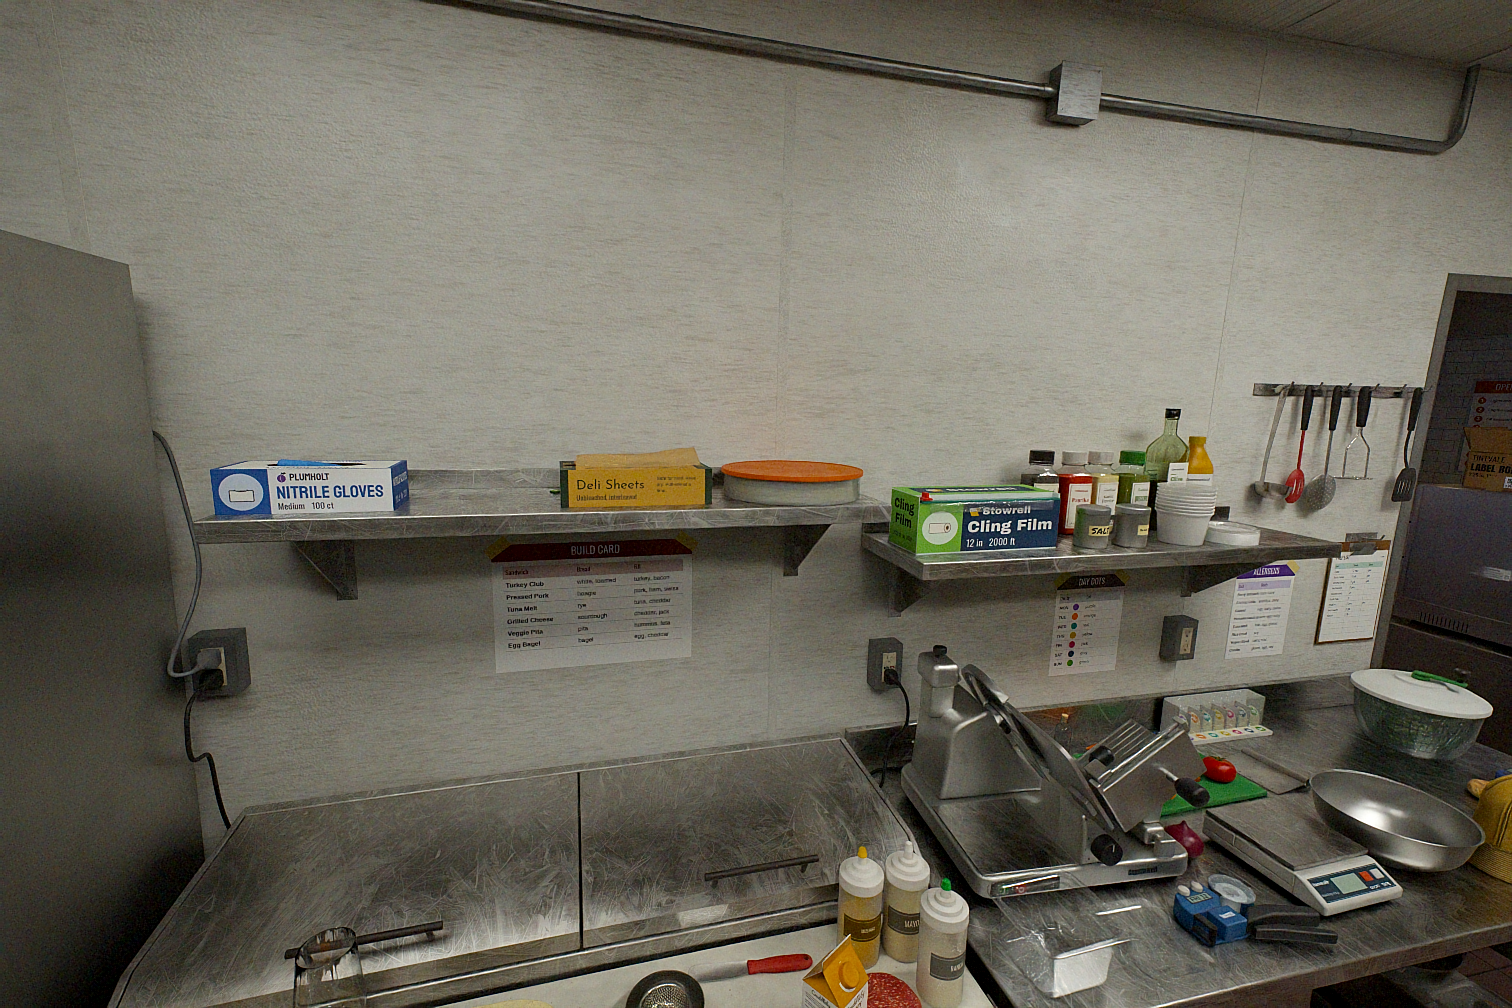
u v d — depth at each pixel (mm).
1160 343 1753
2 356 861
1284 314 1841
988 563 1374
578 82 1296
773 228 1440
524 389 1363
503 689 1456
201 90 1152
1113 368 1728
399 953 1022
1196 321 1770
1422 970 1821
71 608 963
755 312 1460
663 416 1446
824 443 1555
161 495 1234
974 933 1195
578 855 1201
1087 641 1857
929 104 1484
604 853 1207
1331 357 1910
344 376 1277
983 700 1543
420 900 1094
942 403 1617
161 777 1158
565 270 1346
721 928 1139
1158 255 1705
